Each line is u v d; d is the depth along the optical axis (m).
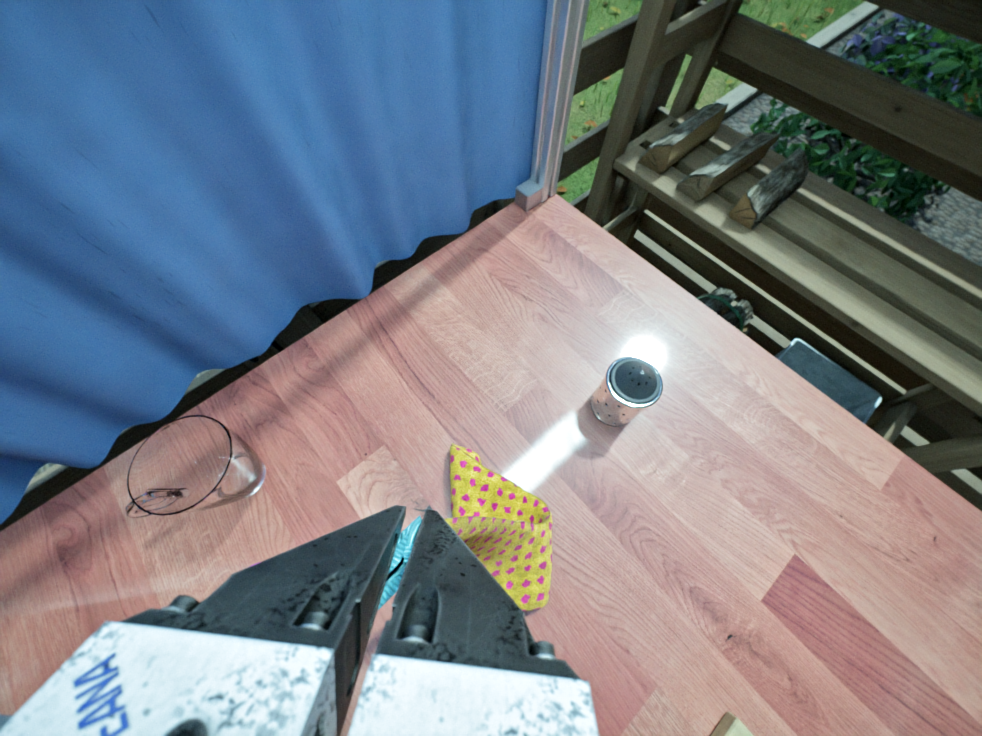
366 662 0.311
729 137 0.850
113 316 0.323
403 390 0.415
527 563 0.303
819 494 0.366
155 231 0.287
